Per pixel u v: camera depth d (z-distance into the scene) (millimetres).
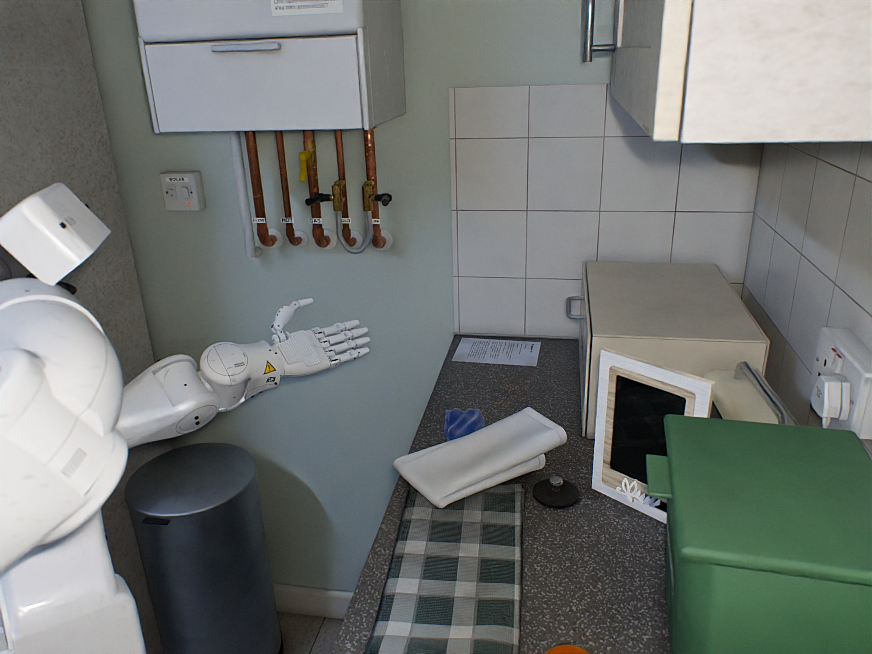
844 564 545
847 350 829
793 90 476
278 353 1093
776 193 1217
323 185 1507
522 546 893
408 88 1396
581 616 781
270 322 1662
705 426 749
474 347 1498
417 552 878
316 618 1975
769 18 462
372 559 881
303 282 1605
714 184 1350
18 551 401
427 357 1619
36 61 1321
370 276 1568
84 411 453
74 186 1437
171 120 1200
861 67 463
